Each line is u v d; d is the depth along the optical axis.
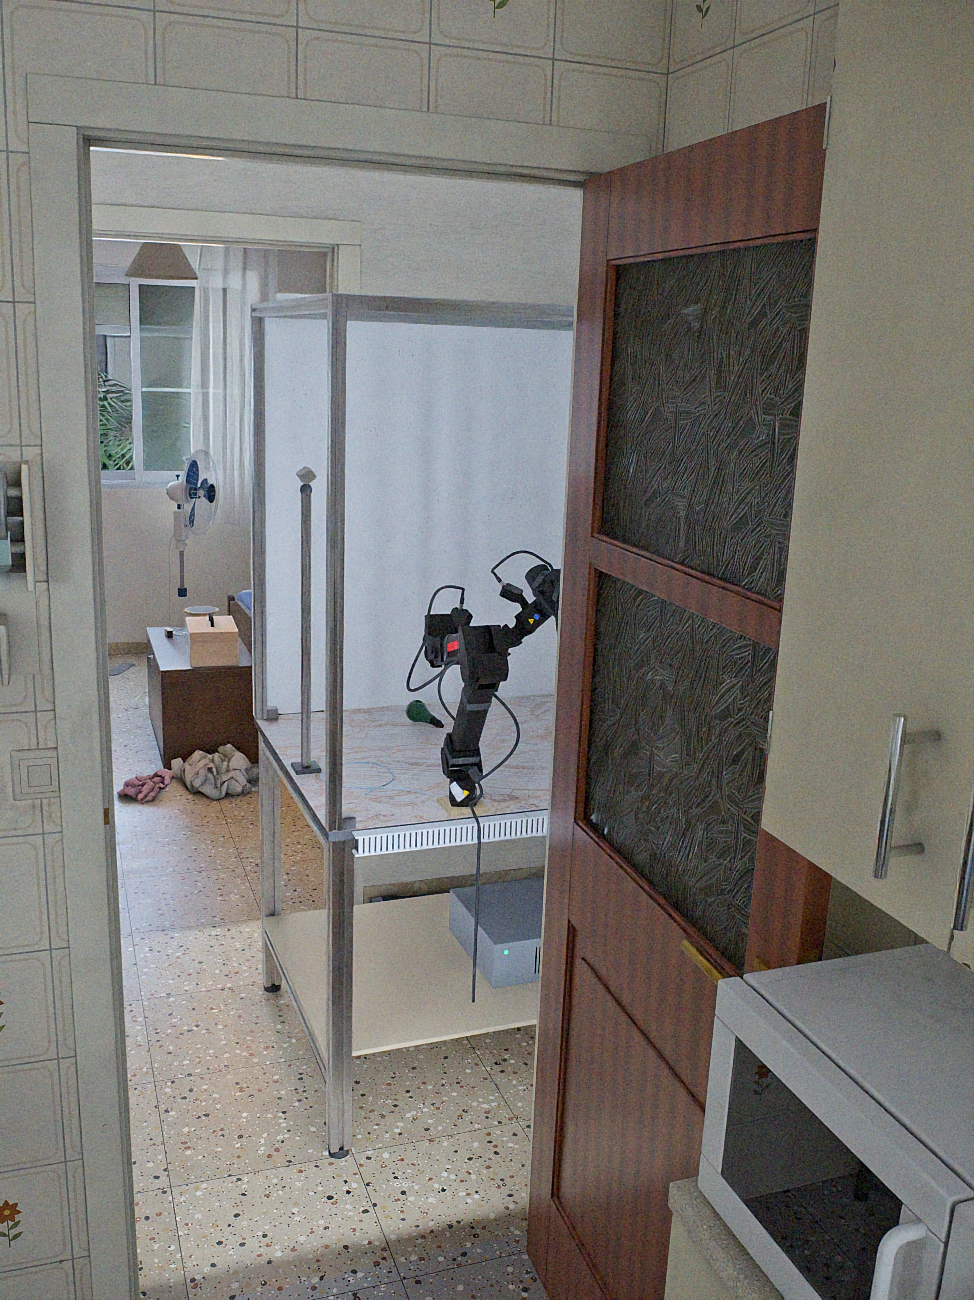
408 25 1.740
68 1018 1.935
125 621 6.822
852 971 1.194
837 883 1.578
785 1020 1.104
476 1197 2.532
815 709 1.088
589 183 1.856
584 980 2.027
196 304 6.299
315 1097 2.854
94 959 1.913
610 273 1.808
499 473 3.258
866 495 1.004
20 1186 1.978
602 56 1.847
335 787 2.413
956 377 0.896
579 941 2.057
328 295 2.186
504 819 2.535
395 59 1.745
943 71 0.889
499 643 2.396
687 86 1.836
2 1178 1.964
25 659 1.770
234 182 3.197
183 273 4.775
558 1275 2.194
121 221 3.116
